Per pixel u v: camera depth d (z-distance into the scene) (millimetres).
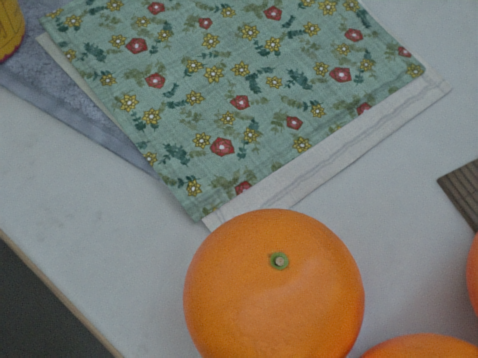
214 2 420
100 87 389
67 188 365
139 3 419
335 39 410
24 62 401
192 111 381
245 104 384
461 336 328
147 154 367
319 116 385
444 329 330
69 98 389
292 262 267
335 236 289
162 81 391
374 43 411
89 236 352
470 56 411
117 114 380
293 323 260
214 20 413
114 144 374
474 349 266
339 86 395
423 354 258
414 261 347
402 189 367
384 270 344
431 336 271
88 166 372
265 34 409
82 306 334
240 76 393
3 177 368
